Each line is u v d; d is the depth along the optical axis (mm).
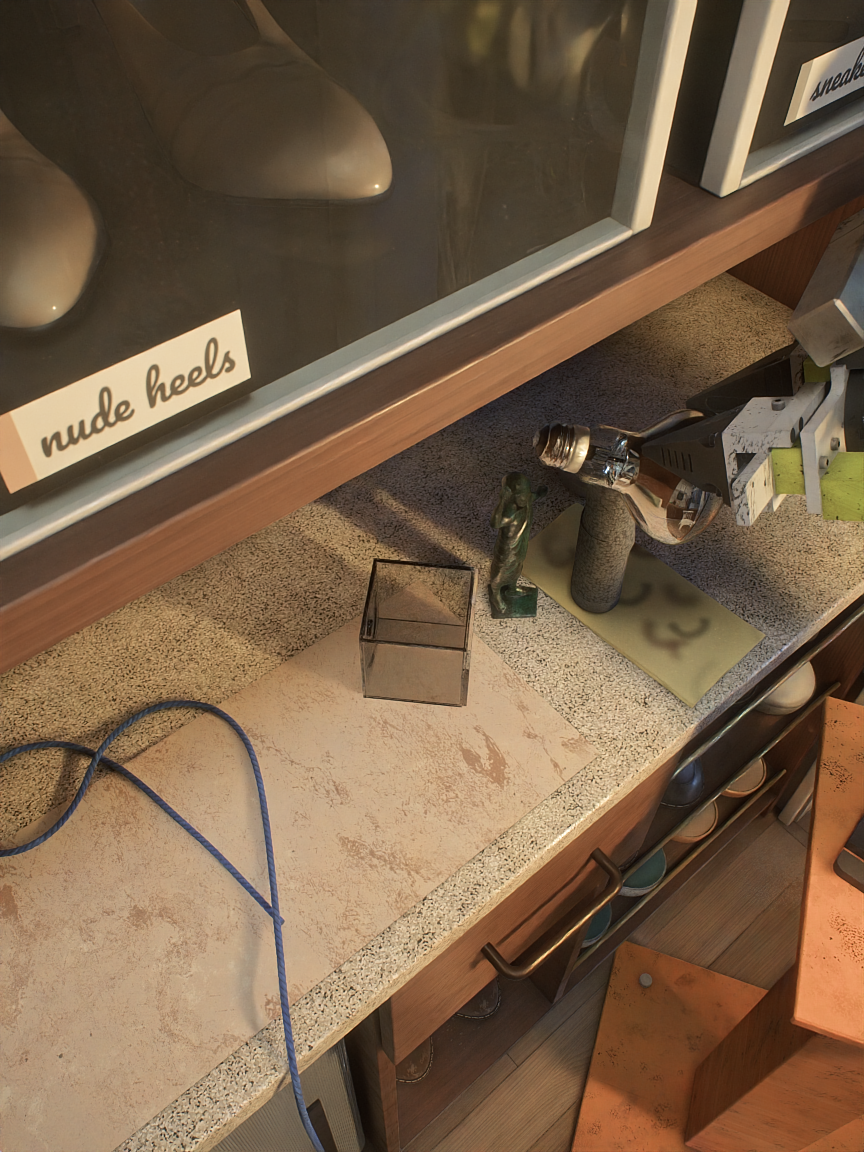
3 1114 552
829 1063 900
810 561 827
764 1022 1048
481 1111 1317
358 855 653
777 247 1041
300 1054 575
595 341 339
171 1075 565
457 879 644
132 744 708
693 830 1406
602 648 767
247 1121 789
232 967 605
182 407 254
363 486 882
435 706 729
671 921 1487
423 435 306
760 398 463
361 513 860
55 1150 540
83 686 740
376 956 612
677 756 769
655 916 1491
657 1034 1370
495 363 307
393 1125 1080
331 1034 585
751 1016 1112
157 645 766
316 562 822
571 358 1005
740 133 343
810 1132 1066
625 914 1347
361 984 600
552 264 327
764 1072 993
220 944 614
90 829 663
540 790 685
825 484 426
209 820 668
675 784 1174
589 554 734
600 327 335
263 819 665
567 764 698
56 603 246
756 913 1496
